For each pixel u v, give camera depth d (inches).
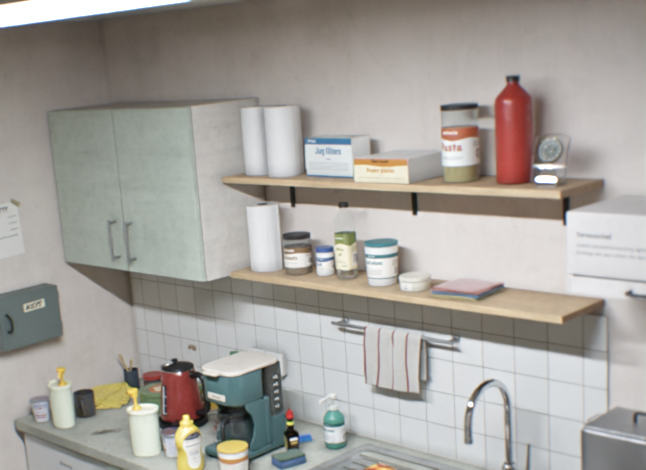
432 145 124.57
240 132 142.05
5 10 86.15
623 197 107.04
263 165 137.53
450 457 132.41
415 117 125.46
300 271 136.75
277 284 148.29
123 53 162.32
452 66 120.22
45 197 161.37
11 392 161.28
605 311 113.08
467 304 115.41
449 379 129.88
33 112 158.30
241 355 140.57
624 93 106.36
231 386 133.91
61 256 164.51
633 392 112.79
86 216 156.76
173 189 140.83
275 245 140.05
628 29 104.66
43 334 160.14
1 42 153.47
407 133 126.81
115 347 173.54
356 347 139.99
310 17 133.80
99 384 172.22
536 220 116.72
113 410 161.68
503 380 124.12
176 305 165.90
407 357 131.09
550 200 114.94
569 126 111.44
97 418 158.68
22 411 162.98
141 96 161.45
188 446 133.51
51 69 159.53
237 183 137.71
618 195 109.17
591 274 101.46
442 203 125.34
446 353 129.34
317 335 144.77
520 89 109.42
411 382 131.65
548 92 112.34
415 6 122.07
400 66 125.42
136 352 176.59
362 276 133.00
